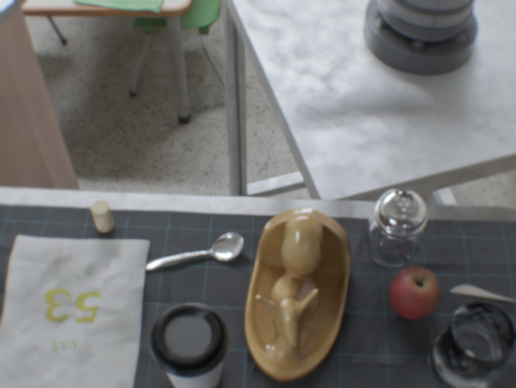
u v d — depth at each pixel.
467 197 2.101
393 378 0.809
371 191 1.045
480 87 1.175
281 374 0.793
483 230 0.934
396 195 0.840
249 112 2.294
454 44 1.171
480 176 1.117
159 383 0.802
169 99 2.326
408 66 1.177
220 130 2.247
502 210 0.954
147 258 0.902
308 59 1.208
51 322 0.841
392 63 1.190
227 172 2.147
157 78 2.384
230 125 1.676
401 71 1.192
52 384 0.791
